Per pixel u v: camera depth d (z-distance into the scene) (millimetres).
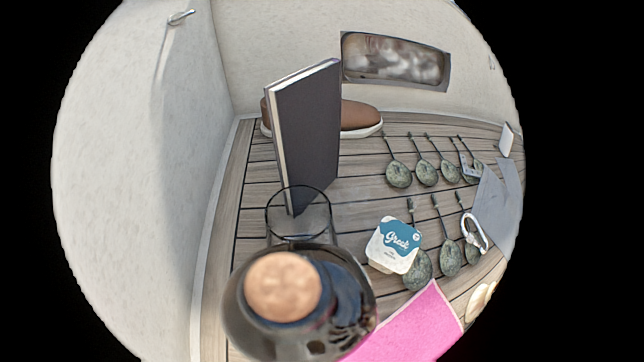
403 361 134
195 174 328
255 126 501
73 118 77
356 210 325
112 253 125
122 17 93
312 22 378
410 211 300
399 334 175
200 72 338
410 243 222
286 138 222
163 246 217
